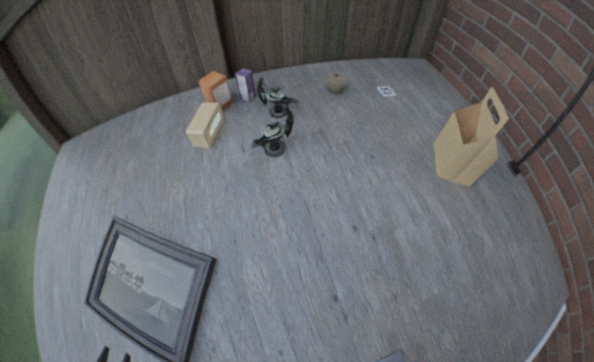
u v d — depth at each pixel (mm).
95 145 633
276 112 666
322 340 356
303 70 812
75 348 250
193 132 551
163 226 480
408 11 817
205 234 475
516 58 483
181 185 543
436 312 366
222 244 464
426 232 472
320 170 568
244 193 533
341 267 439
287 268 439
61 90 589
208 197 526
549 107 404
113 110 830
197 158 589
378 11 810
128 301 364
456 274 409
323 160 584
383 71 829
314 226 489
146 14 560
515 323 299
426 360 306
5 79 276
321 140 620
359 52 1003
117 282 385
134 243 445
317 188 540
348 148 606
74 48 492
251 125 652
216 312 382
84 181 545
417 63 896
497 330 305
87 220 470
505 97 604
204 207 511
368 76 801
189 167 573
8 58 255
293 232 482
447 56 852
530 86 464
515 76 520
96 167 576
